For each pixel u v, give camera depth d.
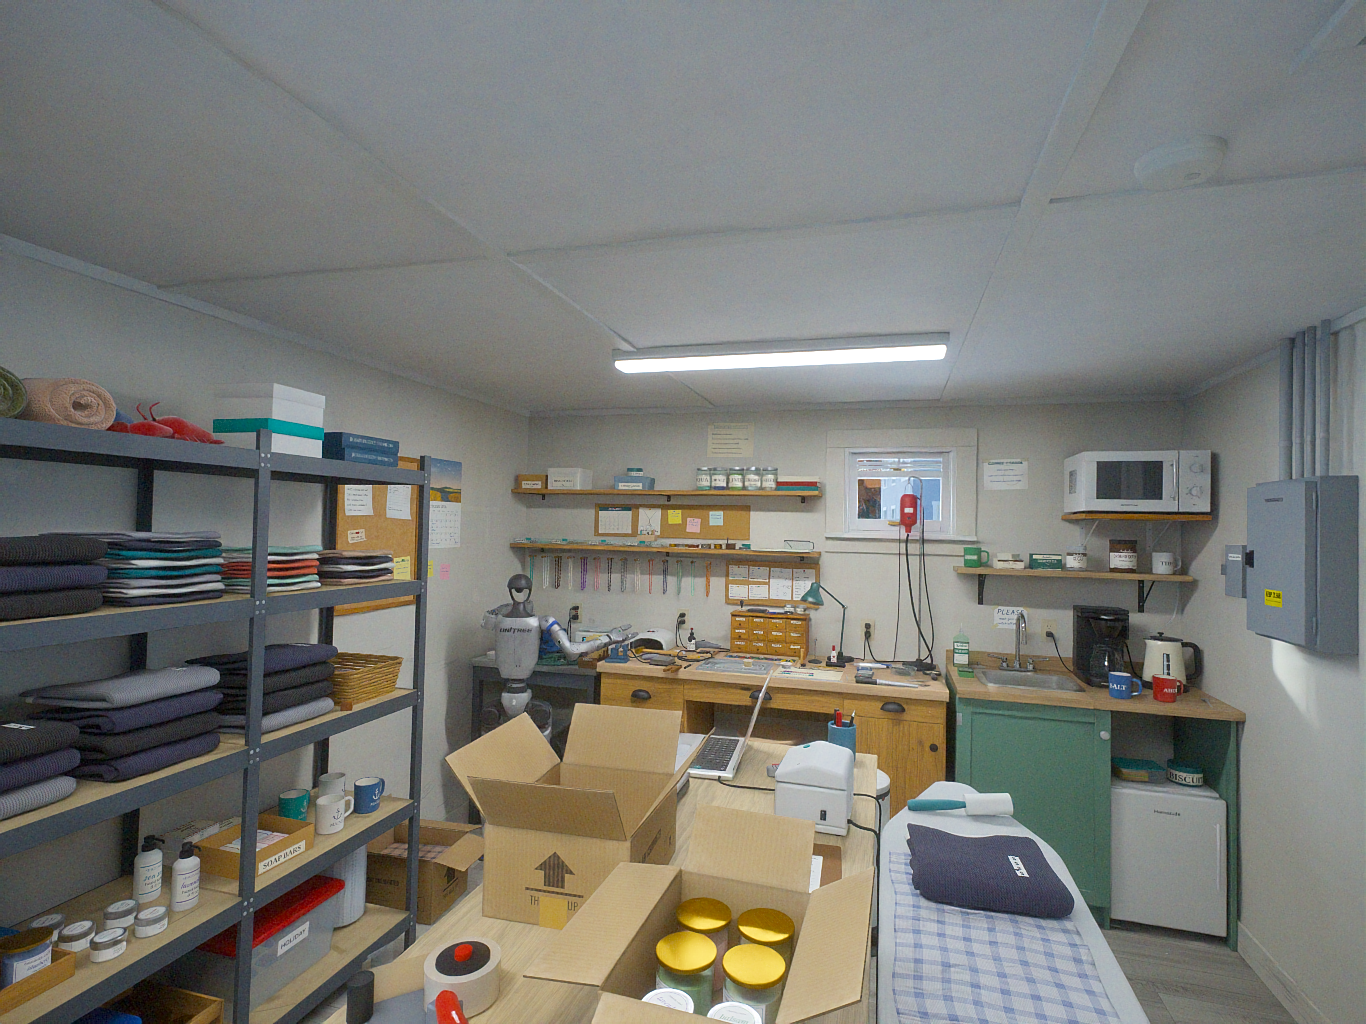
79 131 1.216
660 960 0.897
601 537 3.976
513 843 1.157
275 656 1.987
